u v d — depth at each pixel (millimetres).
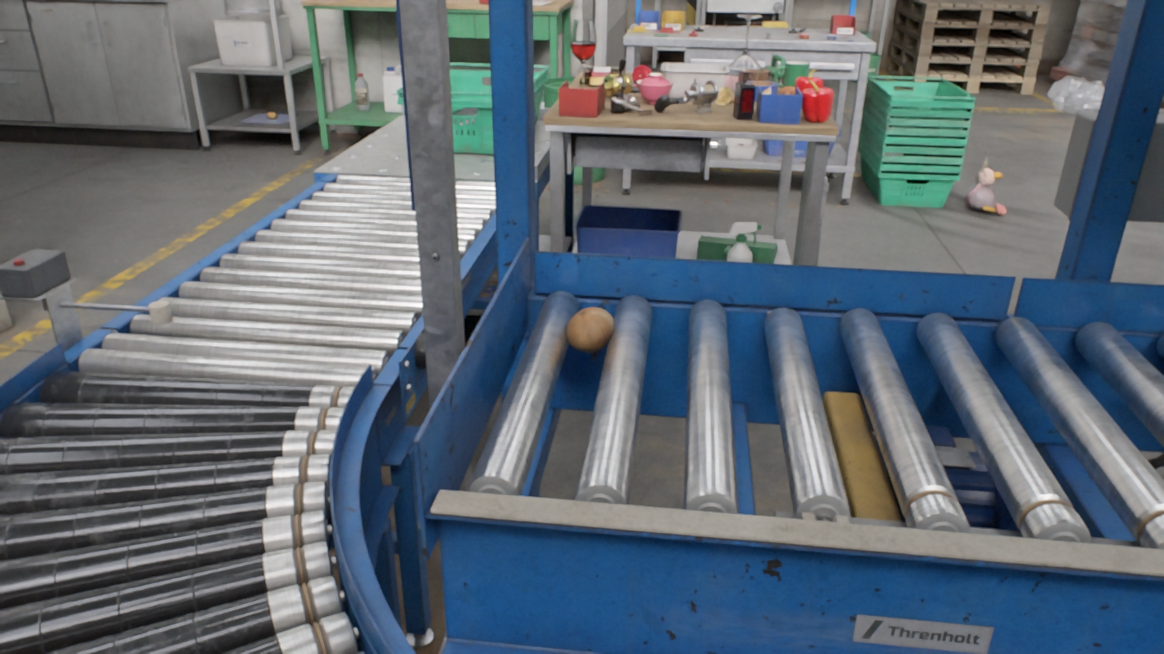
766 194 4588
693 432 871
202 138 5255
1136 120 1050
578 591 817
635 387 956
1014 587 756
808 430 865
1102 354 1057
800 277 1151
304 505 1121
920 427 877
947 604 772
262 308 1662
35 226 3968
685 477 820
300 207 2280
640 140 2518
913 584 768
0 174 4755
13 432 1291
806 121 2426
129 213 4159
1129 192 1086
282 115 5549
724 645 823
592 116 2432
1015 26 7239
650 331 1206
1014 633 777
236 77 5724
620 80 2698
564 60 5361
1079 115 1147
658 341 1211
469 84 3230
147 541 1033
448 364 1383
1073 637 771
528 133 1148
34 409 1308
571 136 2535
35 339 2910
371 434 1413
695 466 814
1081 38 7629
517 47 1101
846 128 6114
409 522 1571
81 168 4890
